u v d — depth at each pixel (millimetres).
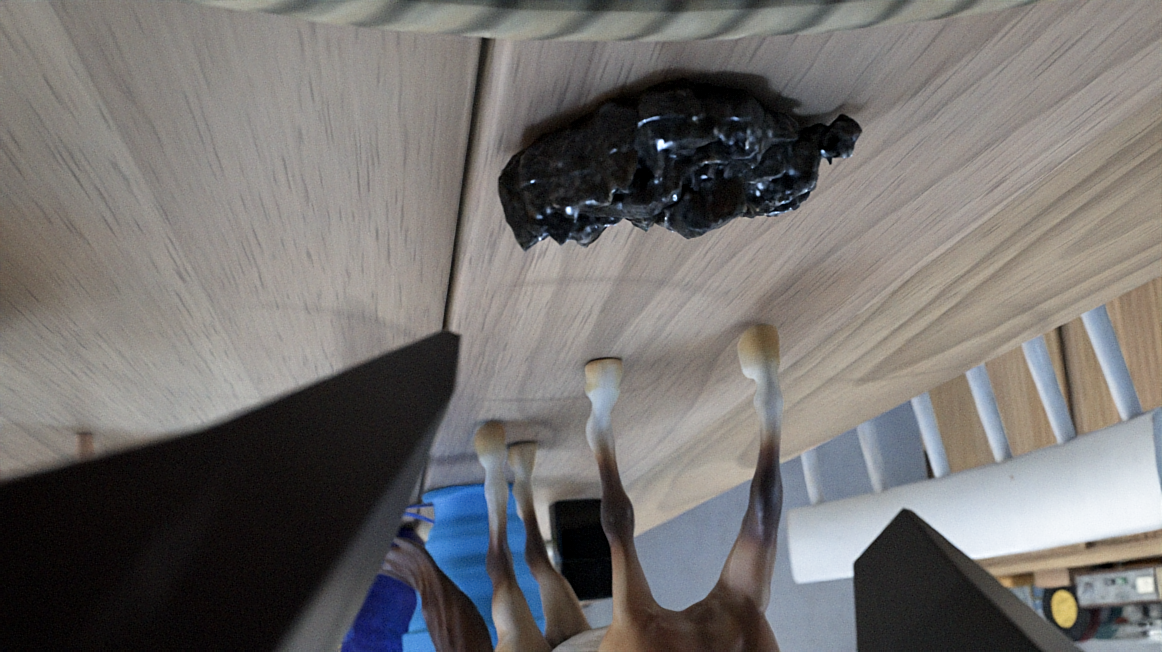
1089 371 2091
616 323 234
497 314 218
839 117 145
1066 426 630
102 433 282
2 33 108
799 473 2889
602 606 2658
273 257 174
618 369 265
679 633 248
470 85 128
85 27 108
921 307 249
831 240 197
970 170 171
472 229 173
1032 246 213
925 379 334
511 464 364
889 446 2996
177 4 106
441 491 441
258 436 52
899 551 103
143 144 133
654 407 329
